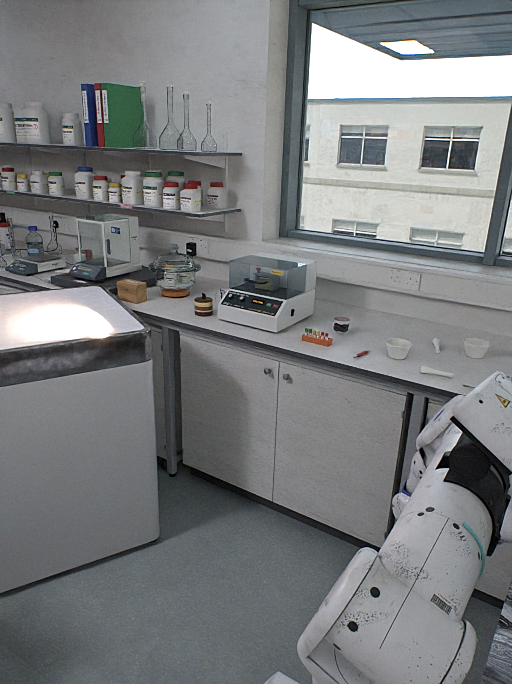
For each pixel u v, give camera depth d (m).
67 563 2.145
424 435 0.908
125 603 2.045
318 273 2.739
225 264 3.121
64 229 3.709
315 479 2.315
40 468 1.953
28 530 2.010
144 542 2.307
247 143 2.814
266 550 2.336
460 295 2.383
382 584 0.533
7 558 2.004
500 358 2.120
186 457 2.737
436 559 0.557
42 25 3.368
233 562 2.263
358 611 0.519
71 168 3.596
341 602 0.522
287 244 2.862
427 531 0.576
